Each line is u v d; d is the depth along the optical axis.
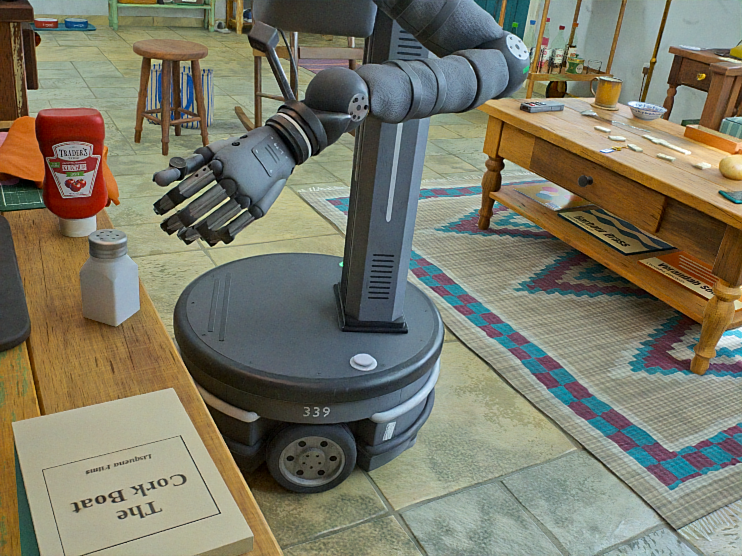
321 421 1.246
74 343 0.742
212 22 5.776
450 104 0.896
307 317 1.392
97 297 0.768
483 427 1.570
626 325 2.052
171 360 0.734
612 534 1.321
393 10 0.941
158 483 0.538
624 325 2.050
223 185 0.696
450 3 0.932
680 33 3.932
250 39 0.752
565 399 1.688
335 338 1.335
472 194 2.912
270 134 0.747
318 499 1.325
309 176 2.911
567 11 4.645
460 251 2.392
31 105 3.419
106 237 0.754
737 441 1.608
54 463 0.544
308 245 2.317
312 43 5.815
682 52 3.356
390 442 1.332
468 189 2.963
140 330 0.778
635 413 1.663
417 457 1.459
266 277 1.522
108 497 0.520
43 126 0.886
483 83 0.920
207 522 0.510
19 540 0.512
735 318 1.825
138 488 0.531
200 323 1.331
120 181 2.646
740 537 1.343
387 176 1.239
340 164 3.091
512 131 2.342
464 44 0.970
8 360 0.704
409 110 0.846
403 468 1.425
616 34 4.162
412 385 1.327
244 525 0.511
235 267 1.548
